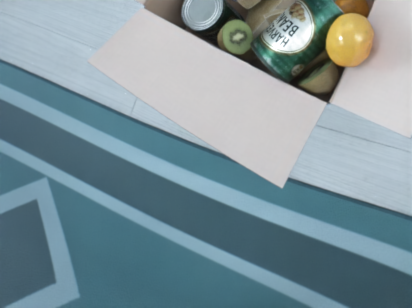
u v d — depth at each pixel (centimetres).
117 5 64.5
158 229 47.6
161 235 47.2
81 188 52.0
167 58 39.7
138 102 56.4
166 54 40.1
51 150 55.5
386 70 33.4
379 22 37.3
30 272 48.8
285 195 46.4
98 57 39.4
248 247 44.6
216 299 42.9
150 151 52.3
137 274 45.8
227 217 46.6
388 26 36.1
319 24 36.5
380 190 44.8
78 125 56.2
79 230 49.6
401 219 42.4
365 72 35.1
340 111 49.9
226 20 48.2
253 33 49.2
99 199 50.8
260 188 47.4
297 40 36.6
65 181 52.9
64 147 55.2
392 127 29.7
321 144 48.7
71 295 46.6
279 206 46.0
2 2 71.3
